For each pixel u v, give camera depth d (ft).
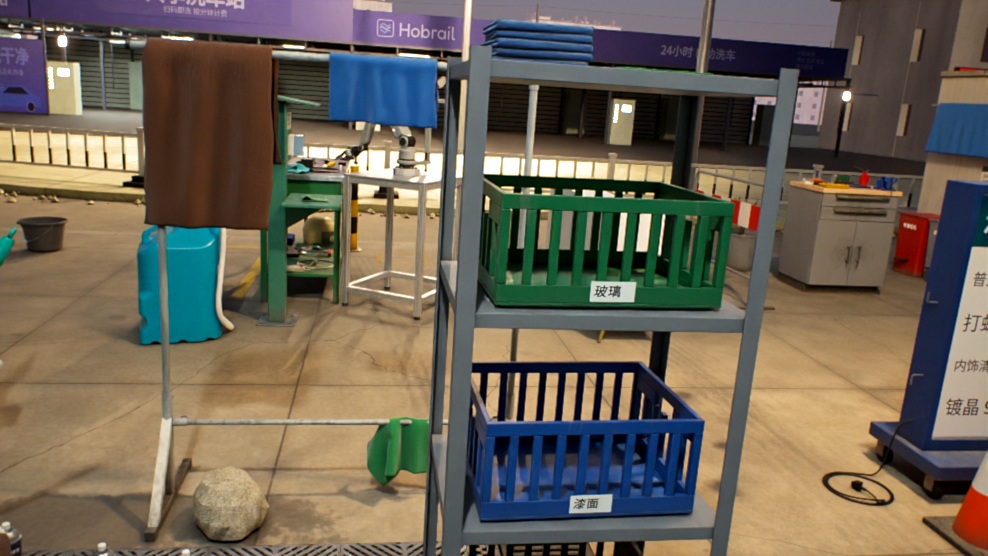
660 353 6.482
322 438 10.336
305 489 9.002
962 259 9.327
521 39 4.922
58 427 10.159
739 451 5.080
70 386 11.502
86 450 9.591
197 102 7.534
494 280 4.754
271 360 13.124
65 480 8.857
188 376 12.183
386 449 8.792
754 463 10.426
